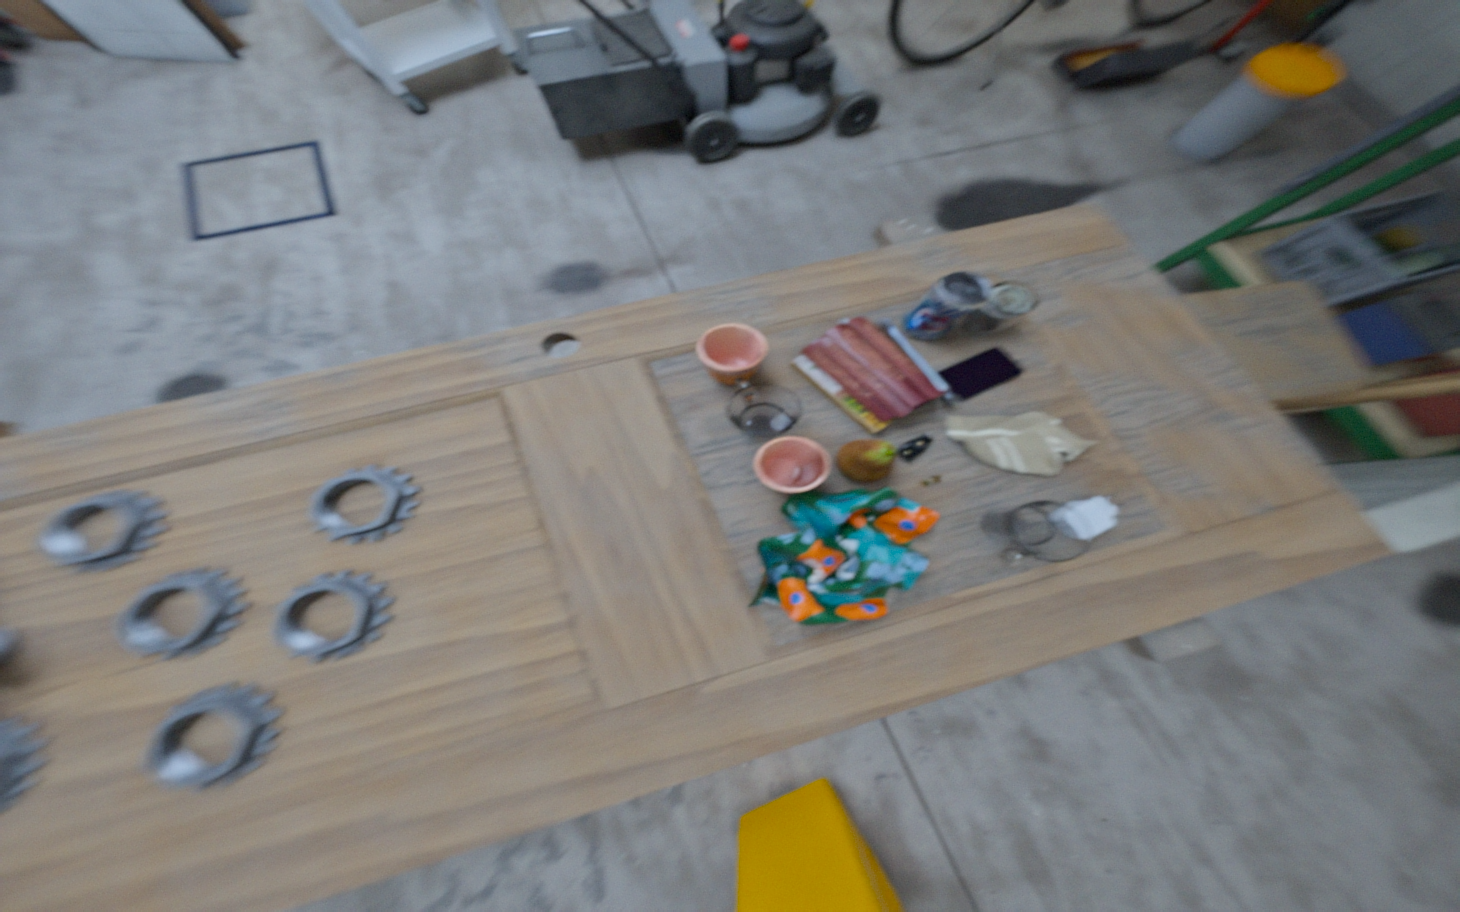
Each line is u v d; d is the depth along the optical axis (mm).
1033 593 517
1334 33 1771
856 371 548
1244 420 587
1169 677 1145
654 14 1373
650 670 486
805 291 635
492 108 1697
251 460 558
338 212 1539
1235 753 1097
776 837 930
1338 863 1034
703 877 1005
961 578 529
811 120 1585
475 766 456
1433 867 1034
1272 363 928
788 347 618
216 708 457
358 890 988
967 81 1786
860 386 554
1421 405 1070
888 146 1674
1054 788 1068
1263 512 550
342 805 445
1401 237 1121
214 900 421
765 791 1056
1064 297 639
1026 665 494
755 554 534
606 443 562
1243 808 1063
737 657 491
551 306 1442
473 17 1612
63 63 1728
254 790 455
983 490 562
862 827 1038
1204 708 1125
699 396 594
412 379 584
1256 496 556
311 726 473
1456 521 747
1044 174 1646
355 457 561
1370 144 913
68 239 1486
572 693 486
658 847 1020
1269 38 1896
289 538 530
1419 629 1191
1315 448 1341
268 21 1819
